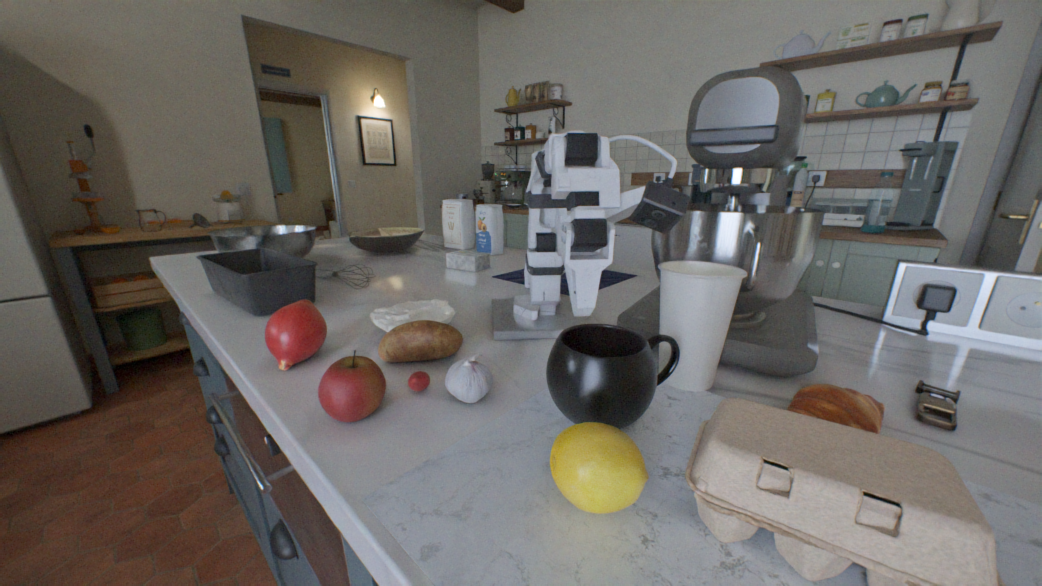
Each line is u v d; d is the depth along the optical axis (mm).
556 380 355
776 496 222
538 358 515
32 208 2004
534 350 540
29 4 1960
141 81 2295
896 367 493
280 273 672
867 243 1822
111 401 2058
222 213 2541
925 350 542
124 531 1297
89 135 2100
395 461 326
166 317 2589
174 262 1111
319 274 930
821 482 212
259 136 2767
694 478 253
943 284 586
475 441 350
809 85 2282
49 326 1773
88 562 1192
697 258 483
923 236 1744
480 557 242
